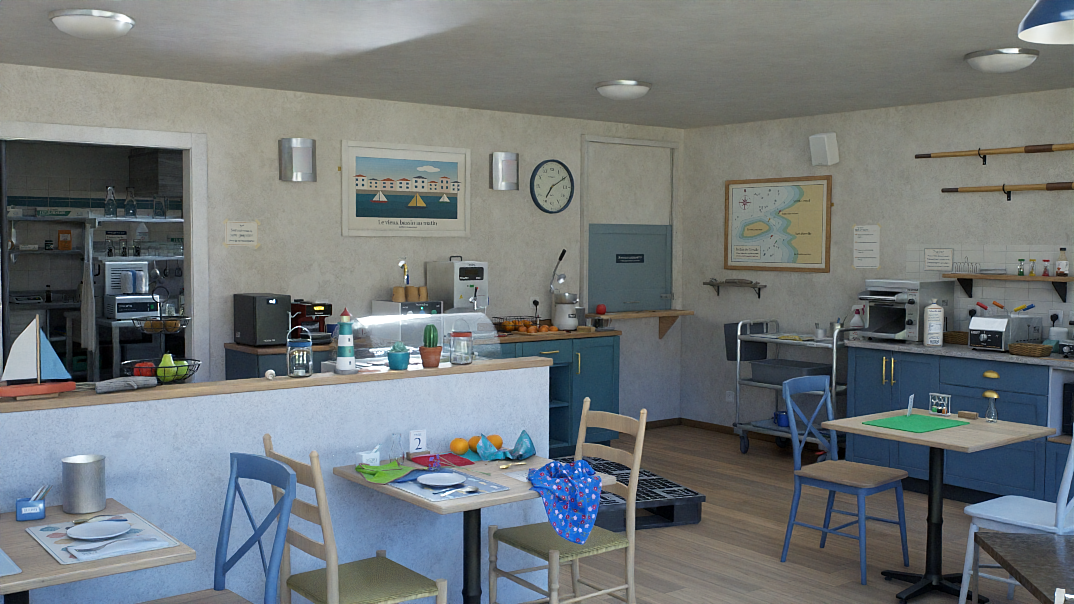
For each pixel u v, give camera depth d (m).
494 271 7.728
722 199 8.531
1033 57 5.128
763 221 8.196
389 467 3.714
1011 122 6.644
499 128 7.695
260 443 3.630
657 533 5.634
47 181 10.702
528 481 3.533
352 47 5.157
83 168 10.906
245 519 3.610
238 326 6.388
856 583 4.831
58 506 3.168
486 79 6.161
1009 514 4.273
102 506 3.126
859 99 6.925
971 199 6.867
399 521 3.982
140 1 4.180
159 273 11.378
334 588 3.167
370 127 7.055
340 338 3.844
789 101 7.046
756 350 7.875
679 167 8.831
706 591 4.707
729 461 7.486
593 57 5.396
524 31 4.734
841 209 7.648
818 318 7.833
